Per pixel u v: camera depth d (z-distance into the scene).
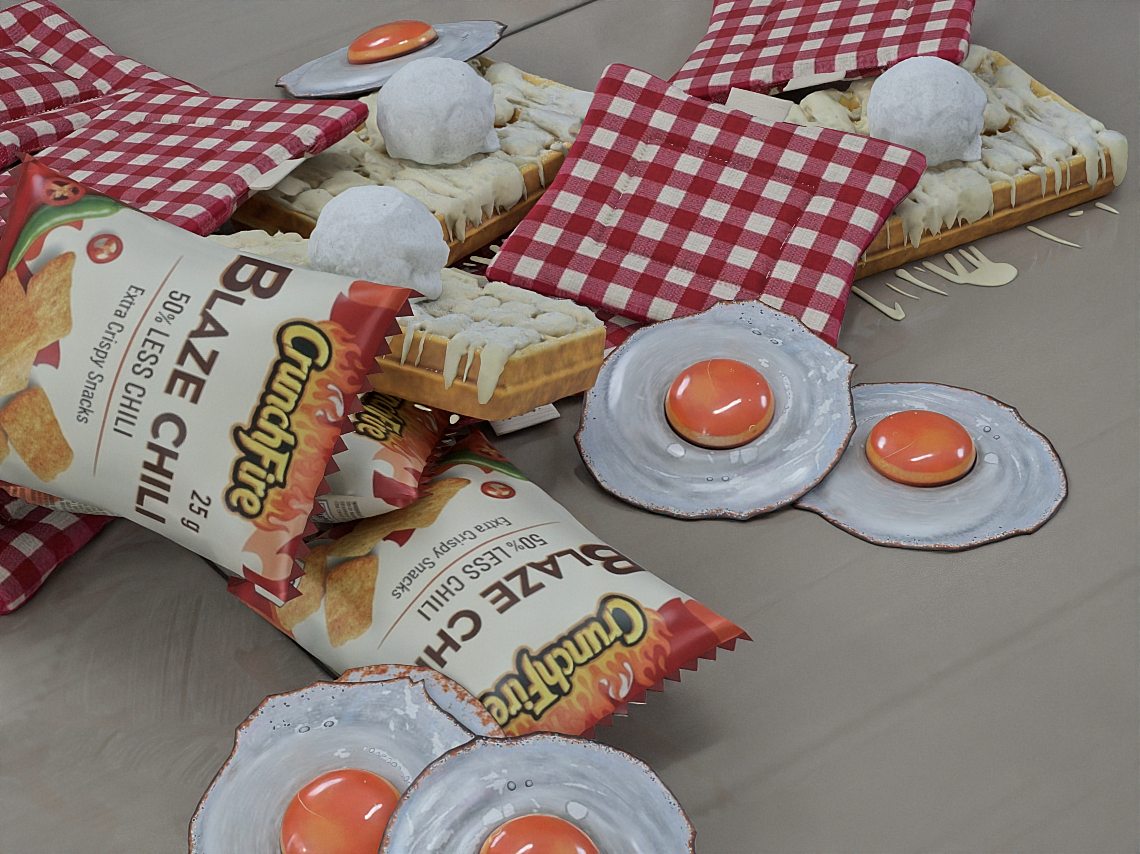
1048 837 0.919
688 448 1.062
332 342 0.931
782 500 1.048
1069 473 1.069
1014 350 1.131
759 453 1.061
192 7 1.349
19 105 1.238
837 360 1.090
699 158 1.158
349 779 0.884
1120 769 0.944
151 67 1.304
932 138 1.177
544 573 0.940
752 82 1.247
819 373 1.085
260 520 0.923
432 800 0.875
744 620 1.003
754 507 1.048
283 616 0.971
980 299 1.159
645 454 1.064
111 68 1.280
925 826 0.923
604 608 0.932
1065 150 1.195
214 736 0.955
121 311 0.932
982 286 1.166
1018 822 0.925
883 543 1.035
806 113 1.227
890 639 0.995
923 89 1.175
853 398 1.103
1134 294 1.162
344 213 1.011
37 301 0.943
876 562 1.028
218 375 0.924
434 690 0.912
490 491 0.980
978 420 1.090
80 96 1.259
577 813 0.882
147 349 0.926
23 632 0.996
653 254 1.129
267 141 1.137
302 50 1.317
